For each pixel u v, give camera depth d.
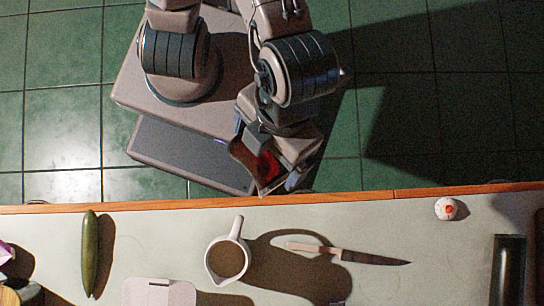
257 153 0.687
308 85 0.558
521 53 2.109
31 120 1.999
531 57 2.110
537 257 1.108
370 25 2.091
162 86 1.074
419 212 1.119
